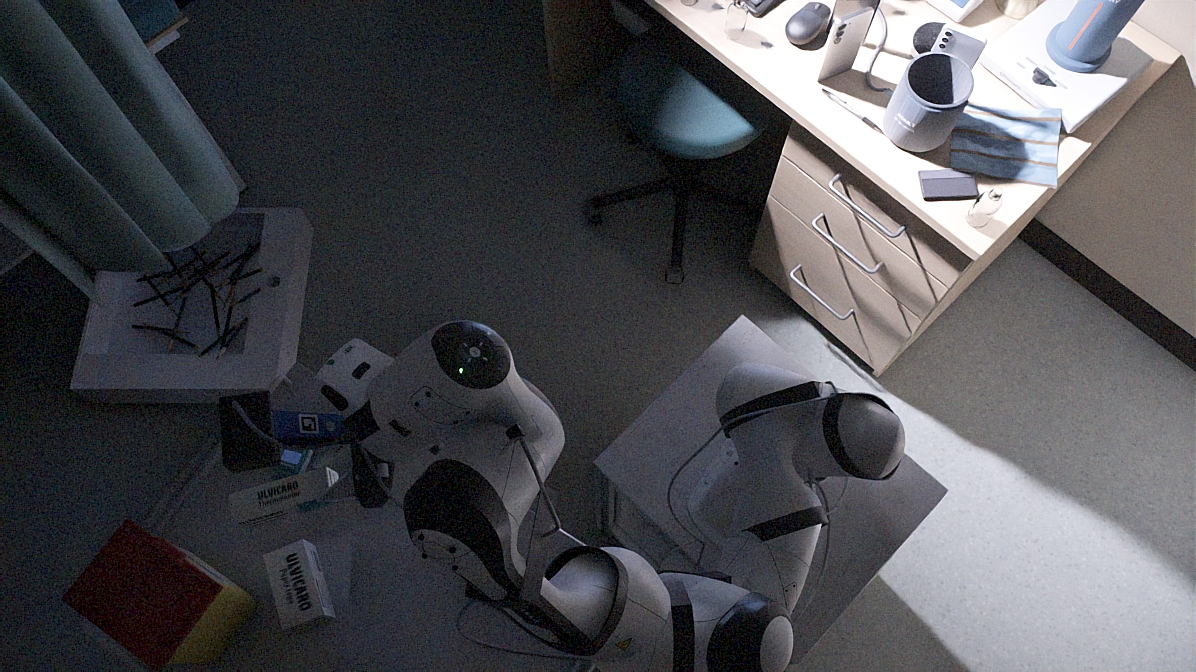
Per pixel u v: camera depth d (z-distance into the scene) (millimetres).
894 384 2286
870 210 1790
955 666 2039
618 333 2357
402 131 2605
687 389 1622
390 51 2711
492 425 819
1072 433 2227
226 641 1216
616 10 2399
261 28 2755
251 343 2253
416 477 1314
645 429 1597
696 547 1519
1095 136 1678
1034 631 2062
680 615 964
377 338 2371
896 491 1544
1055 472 2193
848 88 1732
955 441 2228
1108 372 2282
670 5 1817
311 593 1203
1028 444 2220
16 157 1727
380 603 1250
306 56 2712
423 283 2426
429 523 763
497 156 2566
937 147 1679
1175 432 2222
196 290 2392
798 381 1224
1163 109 1854
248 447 839
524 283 2418
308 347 2367
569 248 2452
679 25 1819
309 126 2620
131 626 1079
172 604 1087
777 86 1738
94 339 2296
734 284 2399
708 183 2515
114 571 1103
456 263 2445
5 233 2234
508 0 2769
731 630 996
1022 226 2193
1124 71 1680
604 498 1765
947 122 1589
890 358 2132
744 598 1028
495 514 769
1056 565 2114
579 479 2219
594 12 2430
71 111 1642
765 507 1155
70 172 1720
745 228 2460
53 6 1512
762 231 2182
